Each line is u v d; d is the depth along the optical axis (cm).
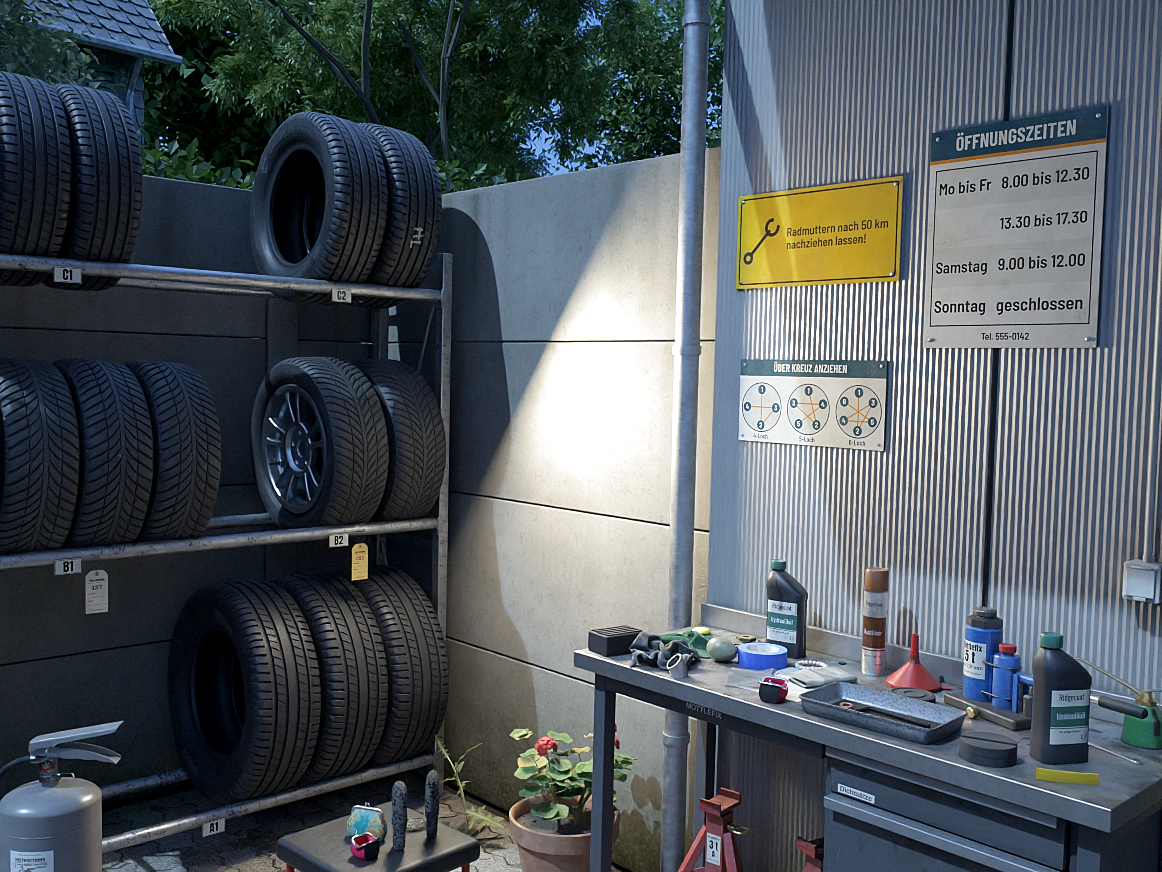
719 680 250.3
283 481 382.1
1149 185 222.0
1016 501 243.7
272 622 346.1
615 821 309.9
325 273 353.8
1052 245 235.9
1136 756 205.5
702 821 302.4
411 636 372.0
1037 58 238.2
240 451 407.2
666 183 322.1
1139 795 187.5
